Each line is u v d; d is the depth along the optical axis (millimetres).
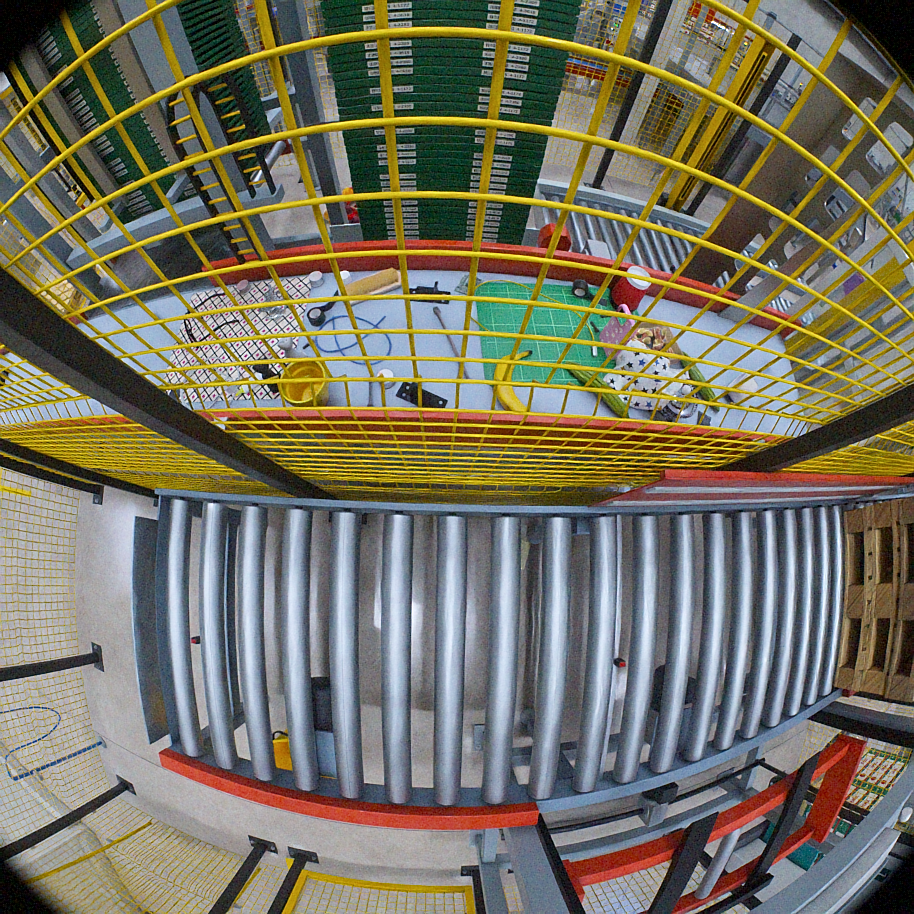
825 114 263
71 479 1359
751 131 1447
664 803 1012
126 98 369
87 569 1502
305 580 921
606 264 830
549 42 76
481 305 875
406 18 407
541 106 671
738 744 807
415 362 384
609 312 273
